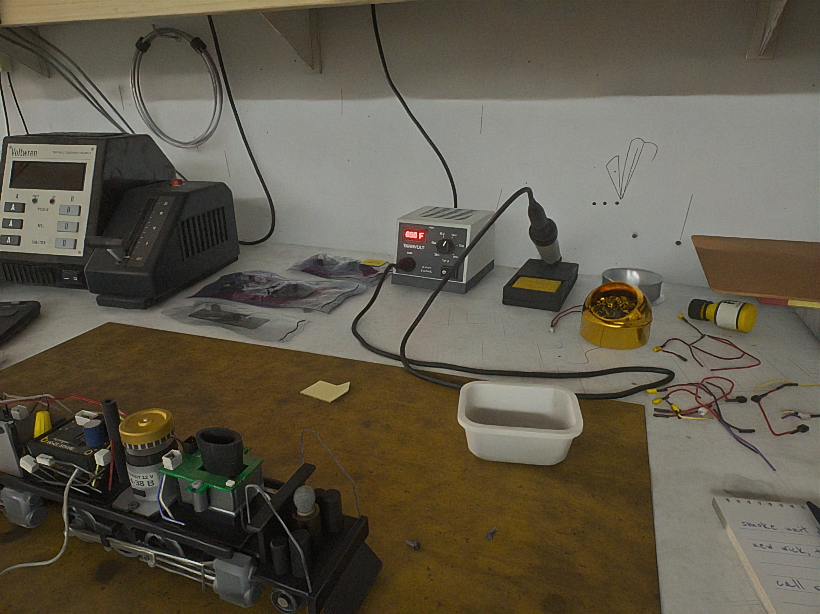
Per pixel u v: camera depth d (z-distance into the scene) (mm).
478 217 763
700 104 700
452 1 769
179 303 729
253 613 291
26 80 1124
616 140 749
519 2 738
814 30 636
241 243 1005
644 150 741
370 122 875
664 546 335
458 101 811
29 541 341
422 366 554
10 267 745
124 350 590
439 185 866
